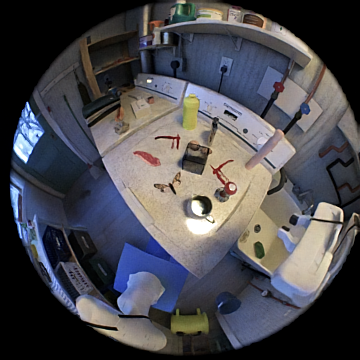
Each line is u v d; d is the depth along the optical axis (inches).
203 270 10.64
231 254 39.10
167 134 19.14
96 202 45.83
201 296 30.40
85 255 24.72
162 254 26.59
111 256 35.33
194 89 18.80
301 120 10.23
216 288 32.58
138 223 44.51
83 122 33.87
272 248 22.35
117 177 15.17
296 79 5.89
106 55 15.71
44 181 23.40
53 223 16.47
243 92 16.46
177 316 19.28
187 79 22.82
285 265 2.36
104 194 48.31
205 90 17.64
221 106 17.63
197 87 18.20
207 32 7.34
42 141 14.95
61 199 40.62
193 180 15.60
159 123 20.80
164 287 12.81
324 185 10.97
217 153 18.00
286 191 18.78
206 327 12.11
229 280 34.45
